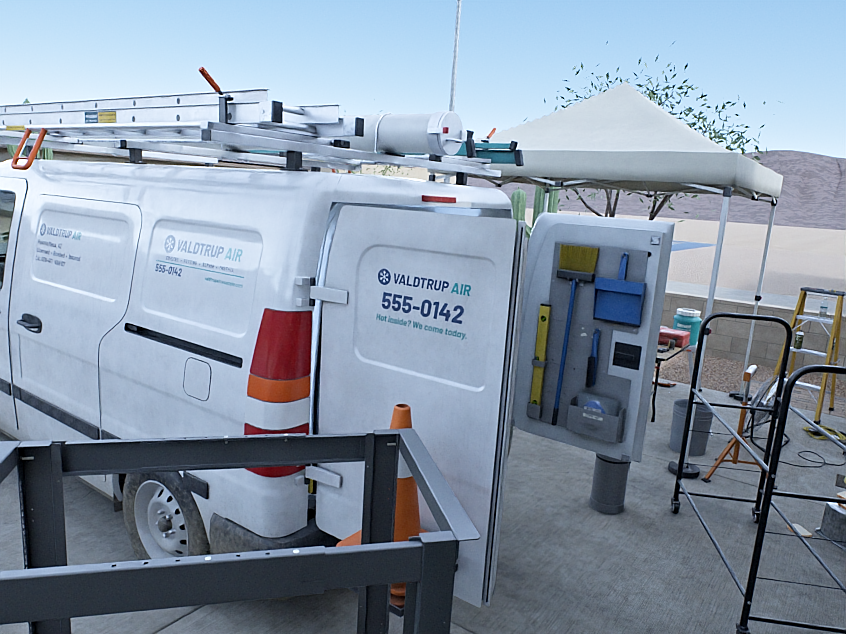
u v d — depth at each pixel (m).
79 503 3.505
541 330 3.248
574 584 3.056
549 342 3.261
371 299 2.047
